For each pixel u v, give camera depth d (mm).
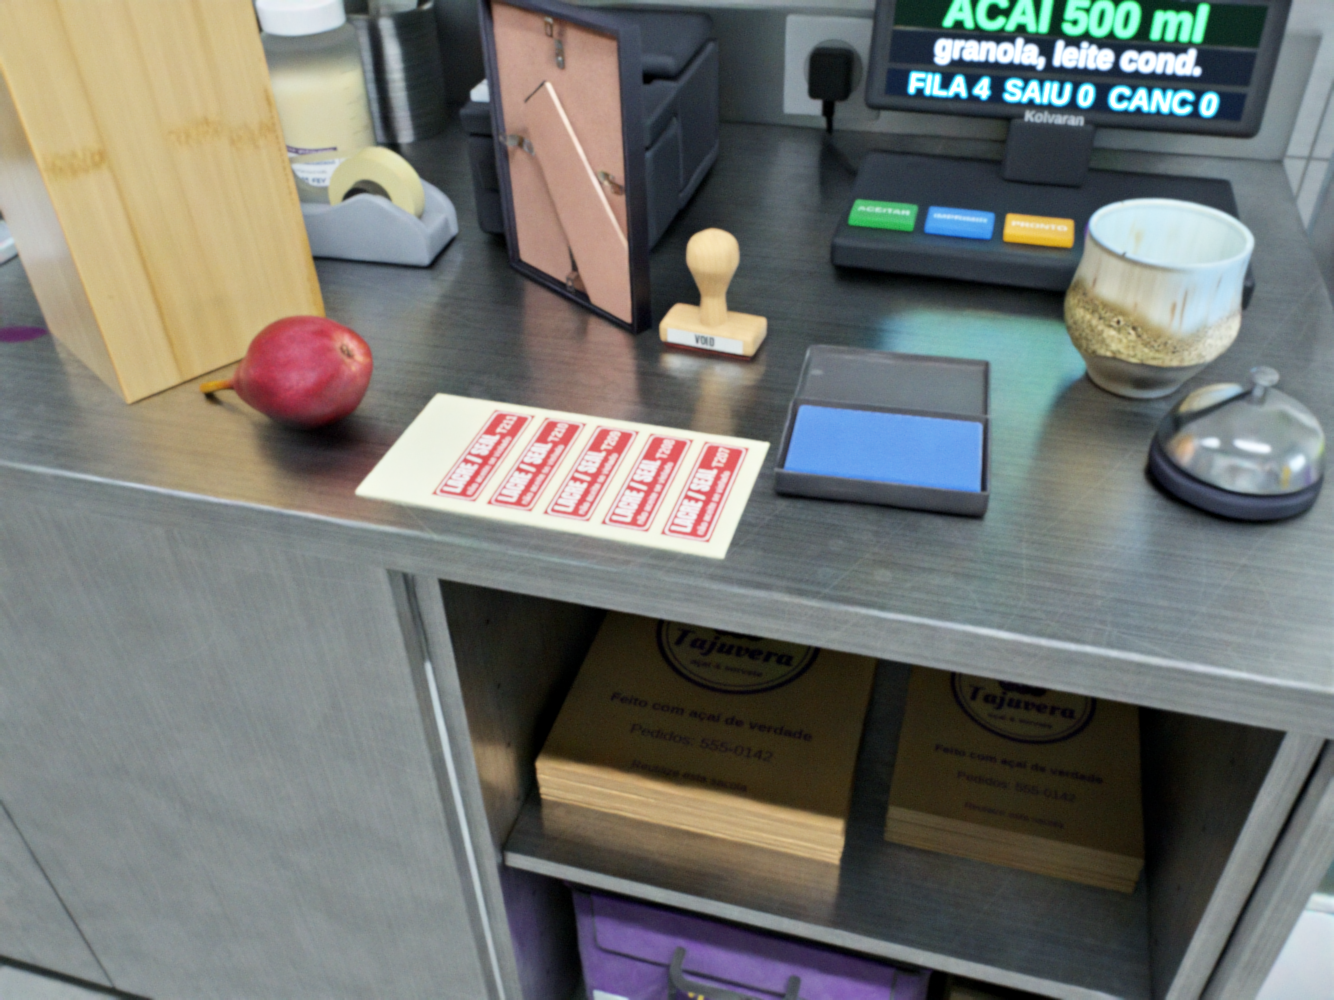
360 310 781
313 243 839
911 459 603
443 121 1041
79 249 636
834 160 964
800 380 678
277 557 695
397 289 804
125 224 647
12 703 895
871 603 538
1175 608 530
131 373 687
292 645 745
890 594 543
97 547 741
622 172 691
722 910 848
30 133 594
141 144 634
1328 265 909
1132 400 666
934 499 584
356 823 858
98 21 593
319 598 708
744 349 708
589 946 1049
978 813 848
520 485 616
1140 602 533
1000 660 529
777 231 859
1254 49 759
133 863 1006
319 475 632
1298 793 607
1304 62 886
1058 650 516
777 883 854
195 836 943
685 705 939
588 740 914
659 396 685
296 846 905
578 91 689
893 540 574
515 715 869
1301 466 563
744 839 881
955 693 941
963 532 577
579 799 909
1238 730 672
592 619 1029
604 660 982
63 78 593
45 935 1163
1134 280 613
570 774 894
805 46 974
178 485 629
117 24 600
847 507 596
